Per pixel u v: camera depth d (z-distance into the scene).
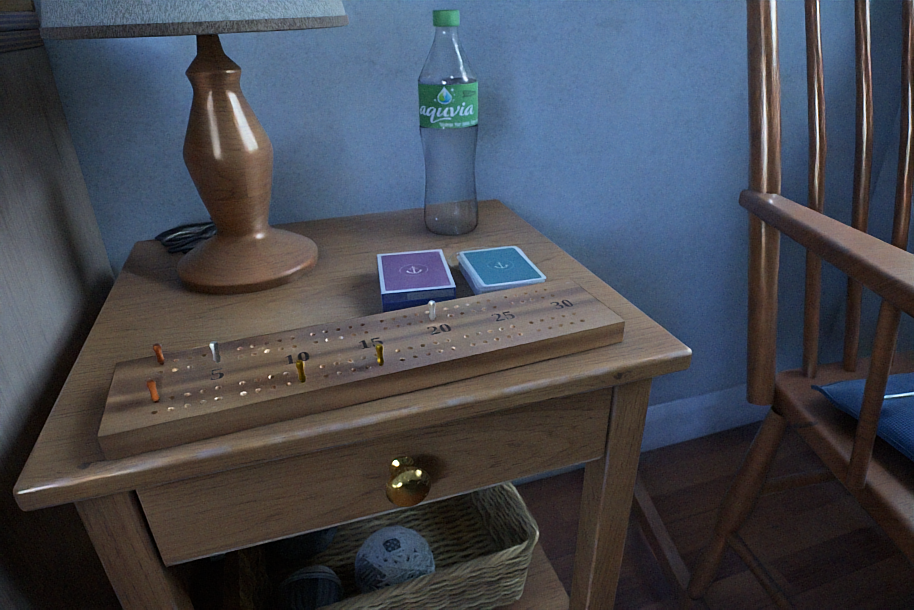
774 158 0.626
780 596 0.688
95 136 0.679
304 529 0.443
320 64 0.723
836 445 0.596
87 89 0.656
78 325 0.601
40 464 0.354
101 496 0.375
